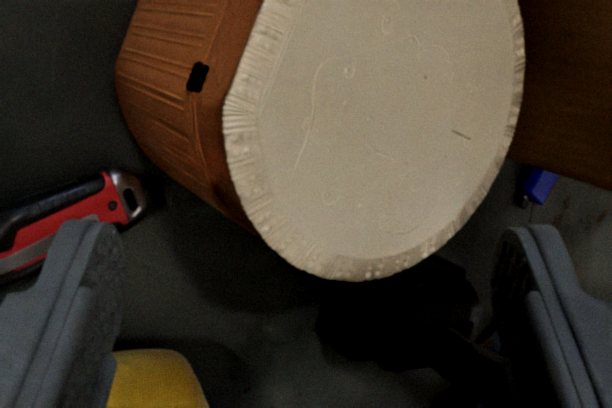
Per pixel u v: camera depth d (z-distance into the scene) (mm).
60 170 291
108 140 300
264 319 391
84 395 122
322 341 426
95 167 300
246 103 194
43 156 284
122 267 149
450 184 259
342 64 209
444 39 232
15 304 114
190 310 357
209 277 358
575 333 110
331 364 438
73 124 288
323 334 425
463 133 254
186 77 222
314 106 208
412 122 236
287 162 209
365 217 237
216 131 204
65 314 113
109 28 283
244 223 237
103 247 132
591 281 625
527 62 314
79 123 289
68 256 125
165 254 337
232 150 197
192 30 229
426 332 358
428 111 239
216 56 208
